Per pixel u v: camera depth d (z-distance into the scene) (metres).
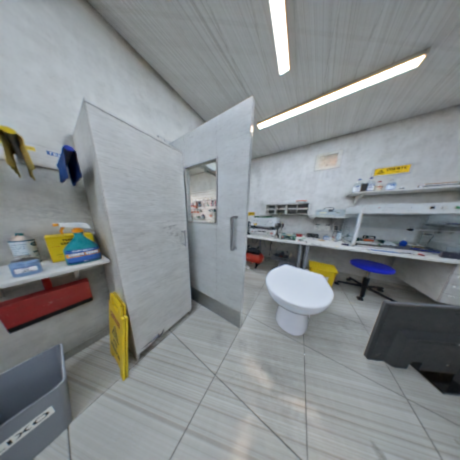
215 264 0.916
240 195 0.699
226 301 0.920
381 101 1.068
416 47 0.728
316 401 0.550
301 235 1.887
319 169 1.684
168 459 0.414
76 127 0.528
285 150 1.879
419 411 0.527
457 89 0.959
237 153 0.665
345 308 1.118
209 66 0.840
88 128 0.434
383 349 0.652
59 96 0.561
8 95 0.469
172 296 0.821
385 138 1.336
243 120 0.616
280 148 1.834
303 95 1.028
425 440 0.458
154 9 0.610
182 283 0.883
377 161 1.395
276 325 0.930
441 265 0.960
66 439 0.447
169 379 0.614
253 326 0.918
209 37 0.703
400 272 1.312
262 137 1.586
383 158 1.367
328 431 0.474
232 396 0.561
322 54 0.767
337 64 0.816
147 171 0.593
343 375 0.643
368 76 0.866
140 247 0.611
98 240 0.703
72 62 0.578
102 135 0.450
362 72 0.858
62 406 0.444
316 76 0.888
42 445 0.420
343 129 1.415
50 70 0.534
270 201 2.138
